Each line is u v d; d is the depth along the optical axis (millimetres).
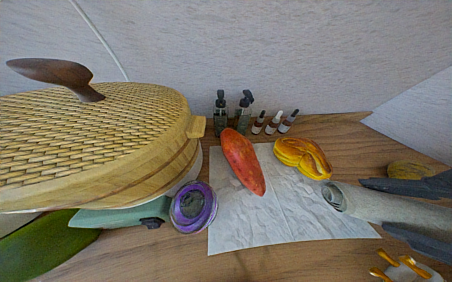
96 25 182
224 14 180
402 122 369
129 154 88
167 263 168
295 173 274
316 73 275
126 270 165
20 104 106
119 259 171
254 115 366
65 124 93
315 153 271
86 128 92
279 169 279
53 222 151
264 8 181
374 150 343
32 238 141
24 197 71
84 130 91
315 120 410
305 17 196
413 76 327
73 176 76
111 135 91
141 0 166
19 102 108
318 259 180
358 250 193
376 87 337
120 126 97
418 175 259
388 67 294
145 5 169
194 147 180
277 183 254
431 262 197
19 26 187
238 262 171
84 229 159
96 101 113
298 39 217
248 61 233
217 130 310
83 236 158
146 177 110
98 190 90
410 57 284
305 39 219
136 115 108
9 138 83
